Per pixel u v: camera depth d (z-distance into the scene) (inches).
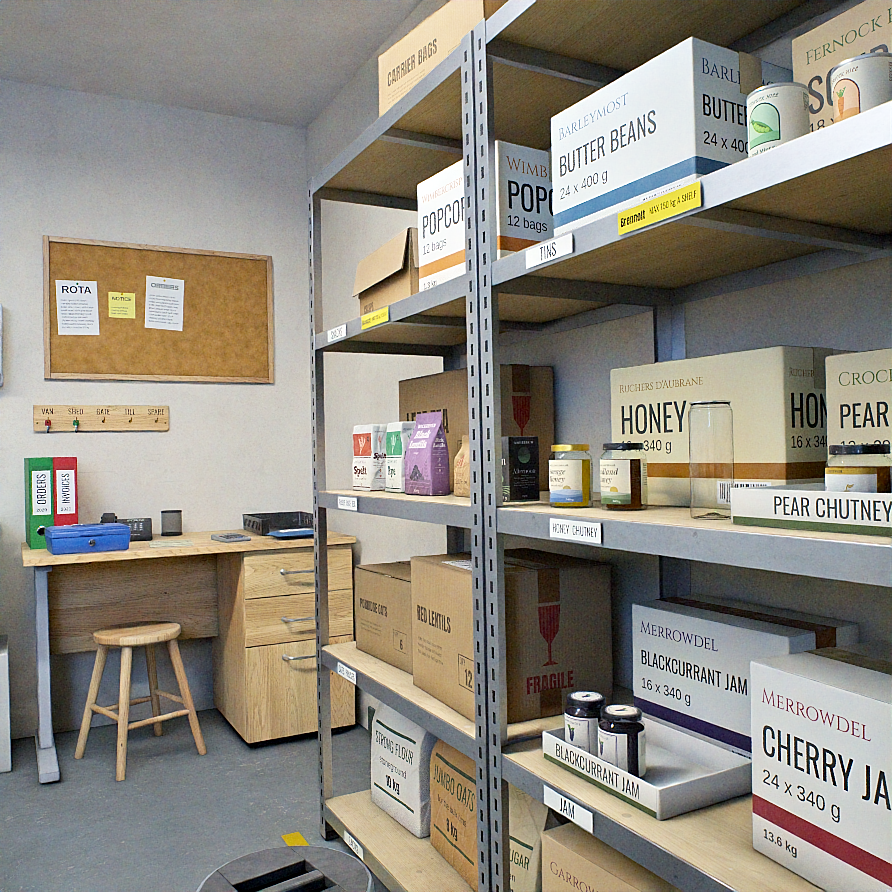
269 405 139.38
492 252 57.37
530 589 62.38
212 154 135.46
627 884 47.48
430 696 69.03
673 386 52.77
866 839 34.84
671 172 45.53
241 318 136.76
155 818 92.96
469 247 58.01
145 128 130.49
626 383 56.46
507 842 57.19
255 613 114.50
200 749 112.84
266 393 139.17
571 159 53.04
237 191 137.34
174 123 132.63
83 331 125.21
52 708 122.82
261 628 114.86
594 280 60.81
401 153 79.72
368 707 120.76
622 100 48.82
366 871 49.69
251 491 137.69
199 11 104.20
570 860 51.73
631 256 53.42
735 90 45.71
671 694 55.24
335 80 124.84
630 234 43.27
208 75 122.05
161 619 124.35
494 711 55.98
